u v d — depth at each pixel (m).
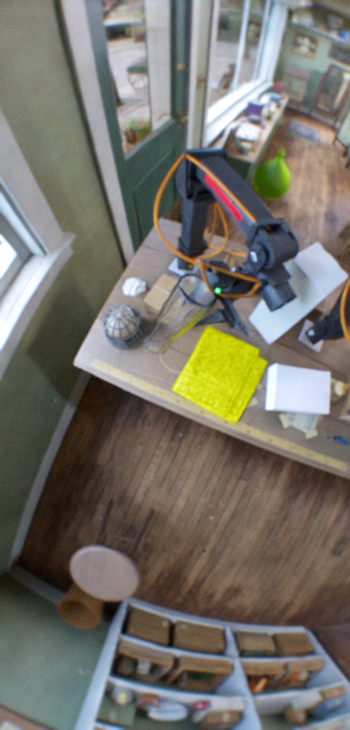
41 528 1.390
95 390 1.639
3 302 0.735
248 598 1.252
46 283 0.834
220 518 1.434
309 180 2.229
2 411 0.864
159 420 1.594
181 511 1.449
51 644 0.695
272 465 1.516
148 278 0.808
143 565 1.344
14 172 0.440
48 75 0.292
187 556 1.364
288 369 0.666
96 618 1.026
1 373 0.774
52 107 0.396
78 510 1.439
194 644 0.889
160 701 0.397
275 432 0.690
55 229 0.729
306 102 2.725
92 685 0.450
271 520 1.419
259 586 1.279
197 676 0.689
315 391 0.650
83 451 1.541
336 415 0.698
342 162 2.450
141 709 0.361
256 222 0.332
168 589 1.290
